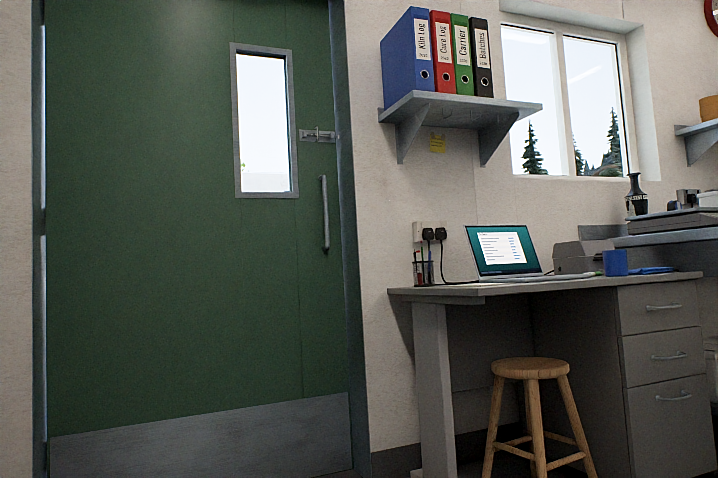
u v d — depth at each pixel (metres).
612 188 2.523
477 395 2.094
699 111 2.854
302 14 2.136
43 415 1.620
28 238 1.531
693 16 2.921
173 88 1.899
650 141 2.722
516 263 1.916
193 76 1.932
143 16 1.883
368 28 2.068
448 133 2.170
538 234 2.307
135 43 1.862
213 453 1.822
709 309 2.716
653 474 1.643
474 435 2.062
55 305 1.679
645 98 2.744
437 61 1.823
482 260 1.850
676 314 1.762
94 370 1.704
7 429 1.463
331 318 2.050
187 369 1.818
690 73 2.857
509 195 2.265
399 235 2.027
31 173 1.551
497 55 2.320
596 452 1.755
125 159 1.809
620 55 2.822
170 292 1.822
